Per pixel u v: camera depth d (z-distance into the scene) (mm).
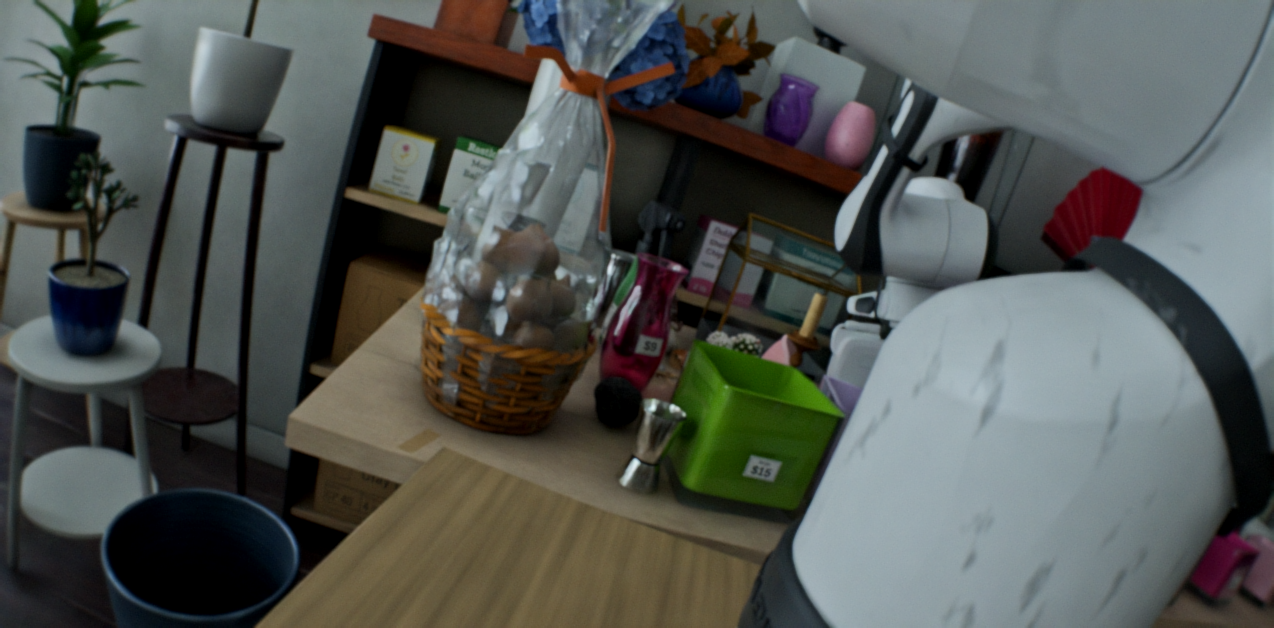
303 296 1478
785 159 1169
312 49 1320
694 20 1357
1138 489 117
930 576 141
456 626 301
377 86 1132
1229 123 113
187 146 1356
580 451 610
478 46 1083
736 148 1159
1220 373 107
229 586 813
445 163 1396
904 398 157
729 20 1146
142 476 1013
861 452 169
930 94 548
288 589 684
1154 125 128
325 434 492
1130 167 149
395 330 731
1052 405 125
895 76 1410
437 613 305
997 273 1273
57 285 847
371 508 1361
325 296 1224
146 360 992
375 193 1185
